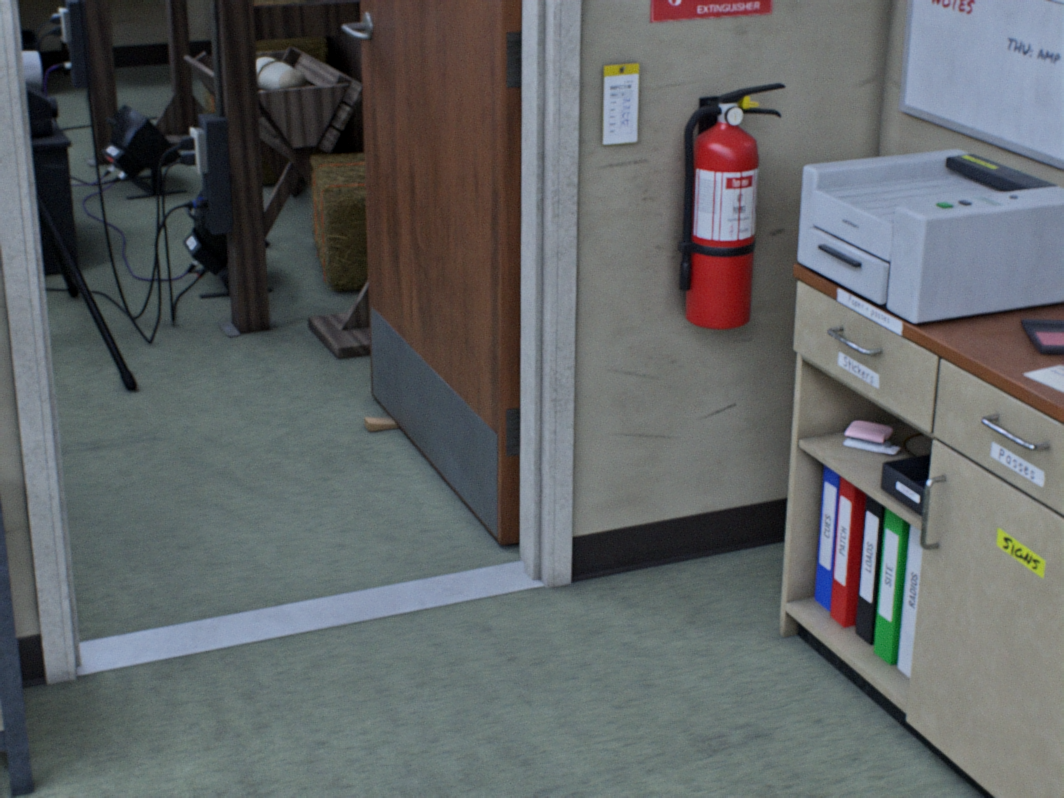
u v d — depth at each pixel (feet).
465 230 12.594
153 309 17.635
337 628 11.723
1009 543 9.182
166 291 18.157
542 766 10.247
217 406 15.292
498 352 12.286
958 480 9.517
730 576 12.446
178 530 13.057
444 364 13.439
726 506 12.666
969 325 9.727
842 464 10.784
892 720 10.729
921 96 11.547
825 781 10.127
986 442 9.244
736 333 12.197
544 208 11.375
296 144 19.230
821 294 10.518
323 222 18.179
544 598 12.127
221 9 15.871
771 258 12.101
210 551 12.746
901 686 10.593
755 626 11.788
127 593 12.151
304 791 9.999
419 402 14.152
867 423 11.118
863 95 11.946
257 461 14.221
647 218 11.619
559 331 11.603
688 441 12.346
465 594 12.144
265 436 14.692
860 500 10.944
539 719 10.711
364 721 10.677
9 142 9.835
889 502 10.299
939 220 9.509
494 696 10.951
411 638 11.607
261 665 11.275
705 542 12.689
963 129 11.172
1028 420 8.901
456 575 12.401
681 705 10.870
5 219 9.969
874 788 10.066
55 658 10.995
